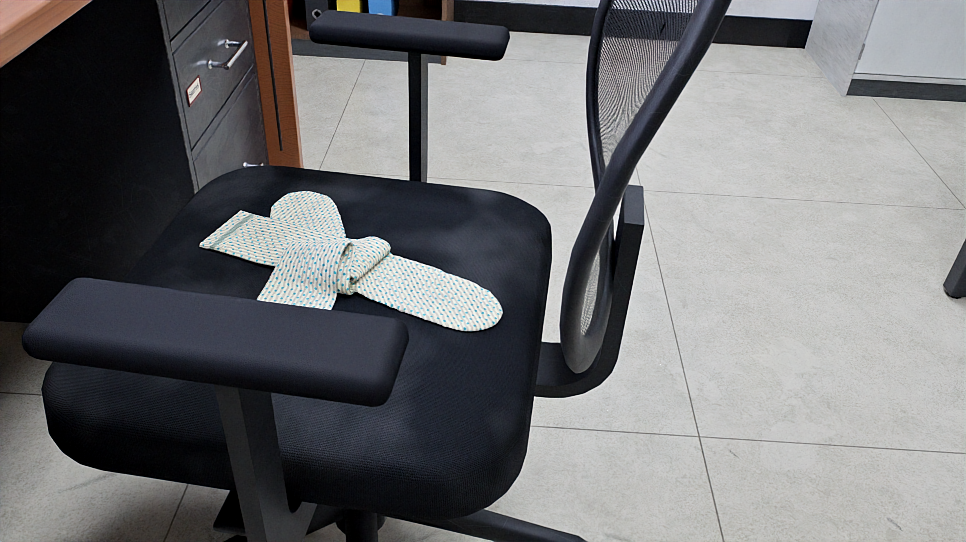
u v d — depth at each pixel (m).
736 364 1.472
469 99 2.351
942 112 2.424
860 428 1.356
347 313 0.527
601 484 1.237
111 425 0.680
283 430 0.675
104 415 0.683
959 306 1.644
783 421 1.361
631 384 1.418
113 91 1.192
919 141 2.257
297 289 0.805
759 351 1.504
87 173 1.279
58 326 0.503
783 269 1.723
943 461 1.305
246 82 1.521
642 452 1.292
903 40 2.376
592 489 1.228
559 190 1.951
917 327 1.583
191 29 1.235
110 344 0.494
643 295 1.627
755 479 1.258
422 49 0.947
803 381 1.443
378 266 0.846
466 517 1.037
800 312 1.605
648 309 1.591
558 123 2.249
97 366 0.502
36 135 1.242
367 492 0.667
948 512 1.223
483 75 2.499
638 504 1.210
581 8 2.763
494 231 0.922
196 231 0.898
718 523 1.188
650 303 1.607
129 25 1.130
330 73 2.460
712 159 2.115
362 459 0.660
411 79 0.984
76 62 1.167
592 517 1.187
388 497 0.666
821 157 2.152
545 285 0.885
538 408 1.361
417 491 0.658
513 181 1.976
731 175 2.049
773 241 1.810
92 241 1.359
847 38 2.465
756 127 2.284
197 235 0.891
